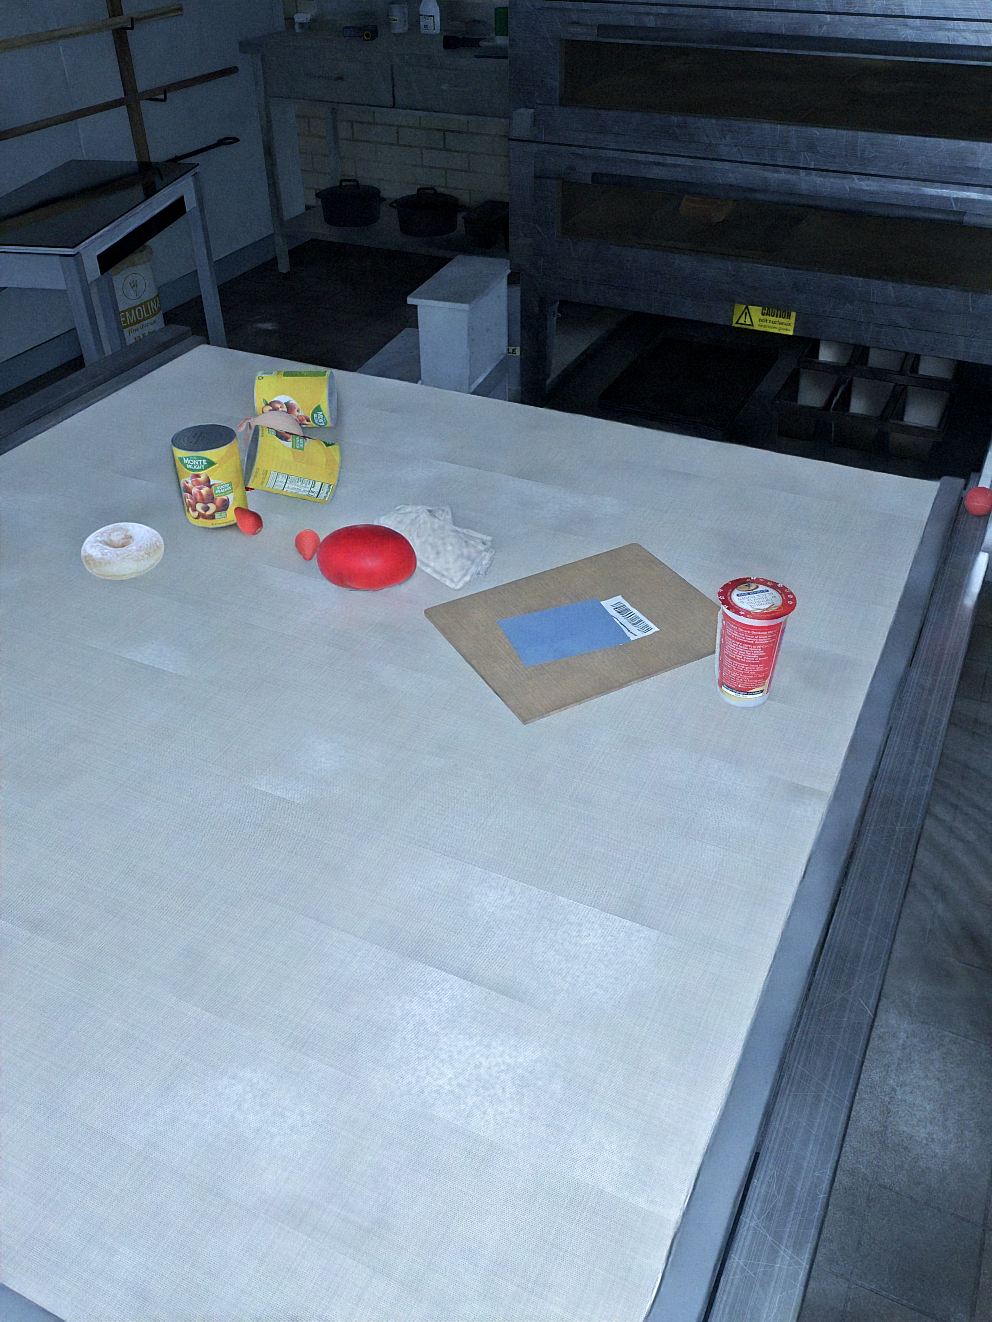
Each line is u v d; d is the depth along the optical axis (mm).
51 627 1194
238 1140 729
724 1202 687
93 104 3923
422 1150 722
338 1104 748
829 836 930
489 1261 666
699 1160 717
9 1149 726
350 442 1536
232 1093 756
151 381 1710
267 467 1324
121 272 3872
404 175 4872
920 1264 1529
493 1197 697
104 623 1198
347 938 859
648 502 1393
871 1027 775
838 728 1048
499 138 4597
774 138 2604
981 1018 1837
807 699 1082
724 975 828
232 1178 709
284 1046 784
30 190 3071
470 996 815
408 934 861
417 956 845
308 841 940
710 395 3390
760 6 2507
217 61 4416
